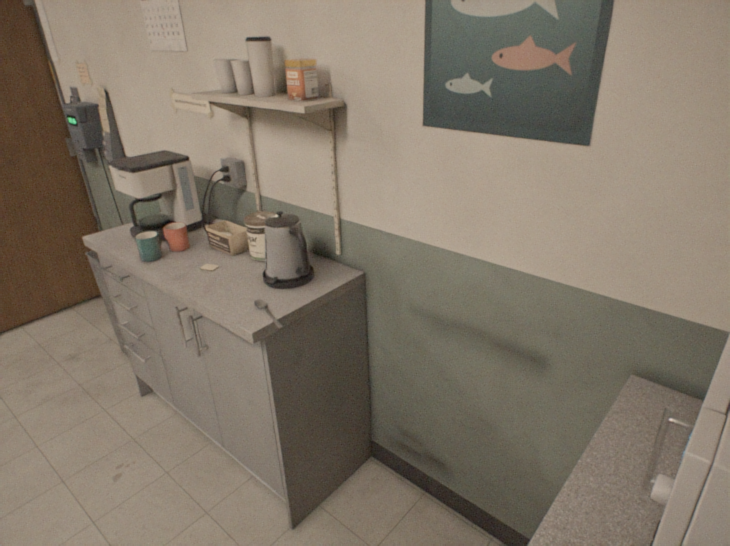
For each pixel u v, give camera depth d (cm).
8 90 284.2
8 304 313.6
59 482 210.0
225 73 170.9
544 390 144.5
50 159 309.3
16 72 284.7
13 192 299.4
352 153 161.1
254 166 197.3
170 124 230.4
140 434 233.5
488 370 155.9
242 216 218.0
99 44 247.8
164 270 182.8
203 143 217.6
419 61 132.9
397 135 146.5
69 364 284.2
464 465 179.7
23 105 291.4
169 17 200.1
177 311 174.5
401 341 178.2
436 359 169.6
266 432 171.2
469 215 139.9
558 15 106.5
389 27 135.3
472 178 135.0
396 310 174.0
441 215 146.4
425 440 189.5
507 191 129.5
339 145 163.6
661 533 71.1
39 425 240.8
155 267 185.3
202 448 224.7
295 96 150.4
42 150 304.8
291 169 184.3
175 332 193.7
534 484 160.4
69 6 254.3
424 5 126.3
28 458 222.3
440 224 147.8
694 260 106.5
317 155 172.3
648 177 106.6
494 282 142.5
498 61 118.6
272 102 150.6
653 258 111.8
